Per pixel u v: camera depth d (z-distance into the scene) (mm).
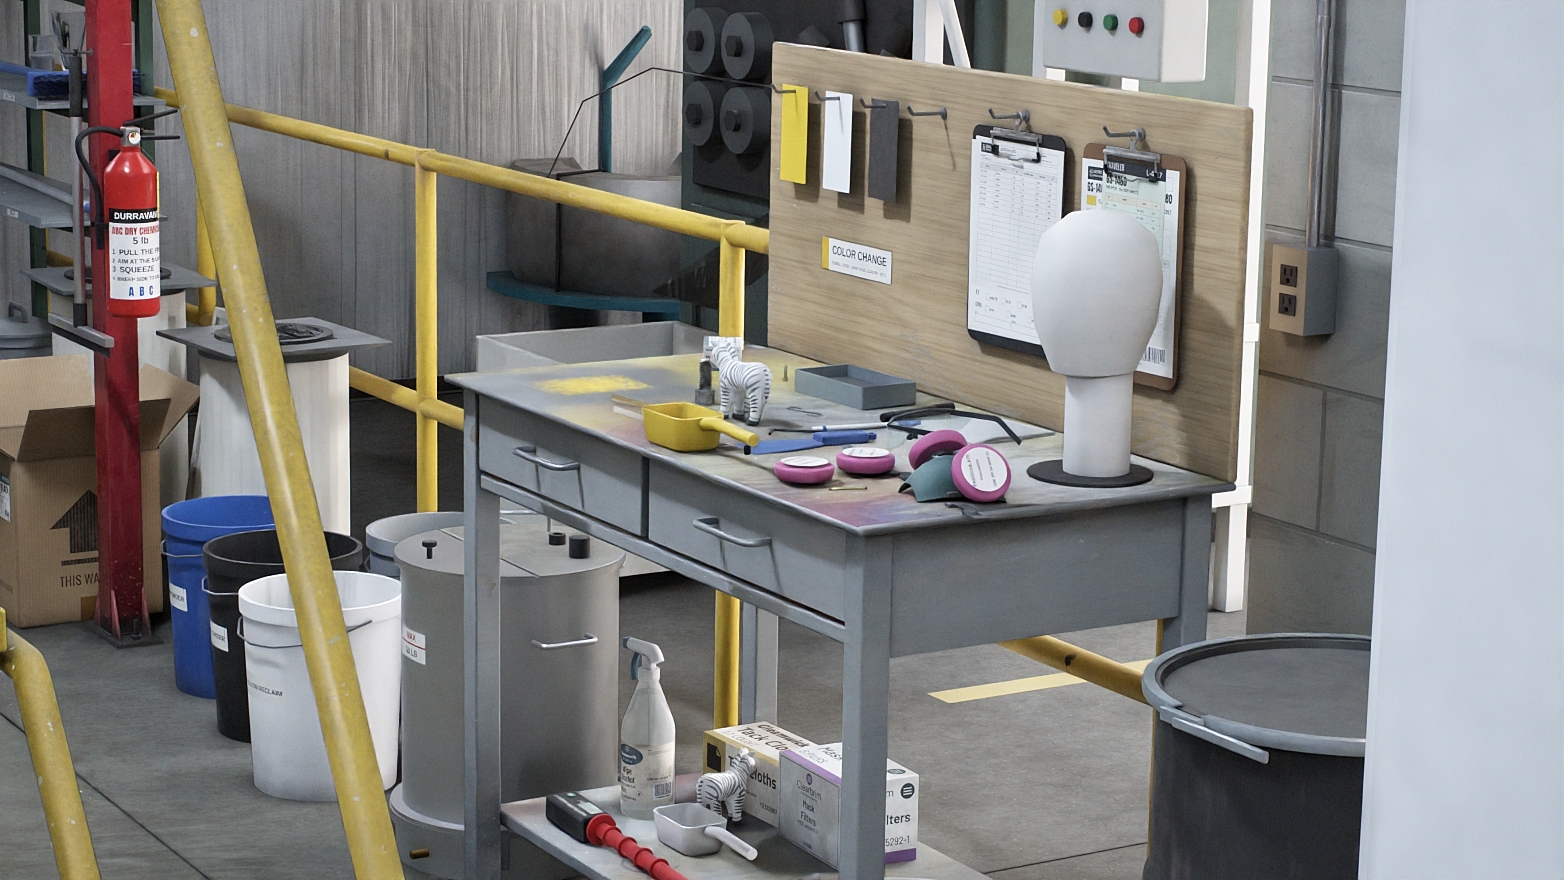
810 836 4886
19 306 8384
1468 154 121
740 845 4776
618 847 4831
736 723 5666
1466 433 122
